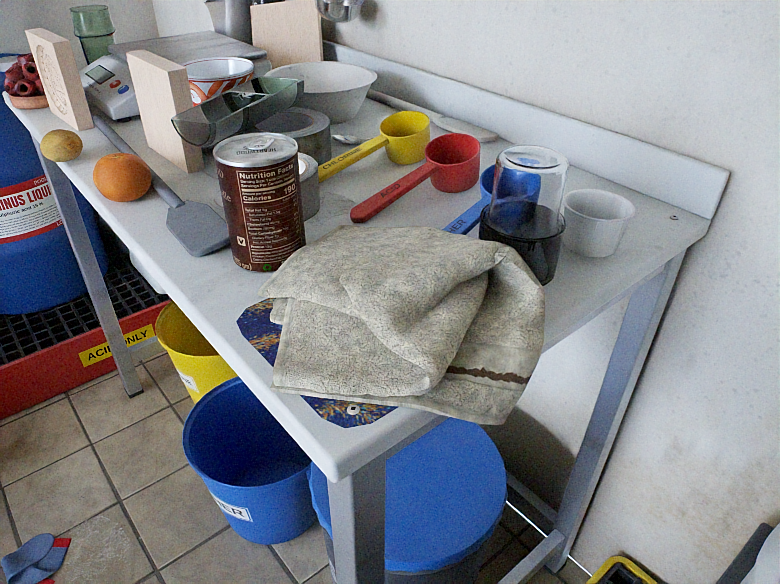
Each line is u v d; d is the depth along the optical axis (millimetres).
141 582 1097
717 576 870
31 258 1451
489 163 774
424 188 707
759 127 594
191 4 1534
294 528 1148
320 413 406
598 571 975
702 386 767
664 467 873
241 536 1173
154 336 1480
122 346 1399
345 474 387
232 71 927
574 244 584
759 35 561
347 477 421
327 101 840
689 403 794
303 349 441
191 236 587
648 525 946
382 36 996
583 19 700
